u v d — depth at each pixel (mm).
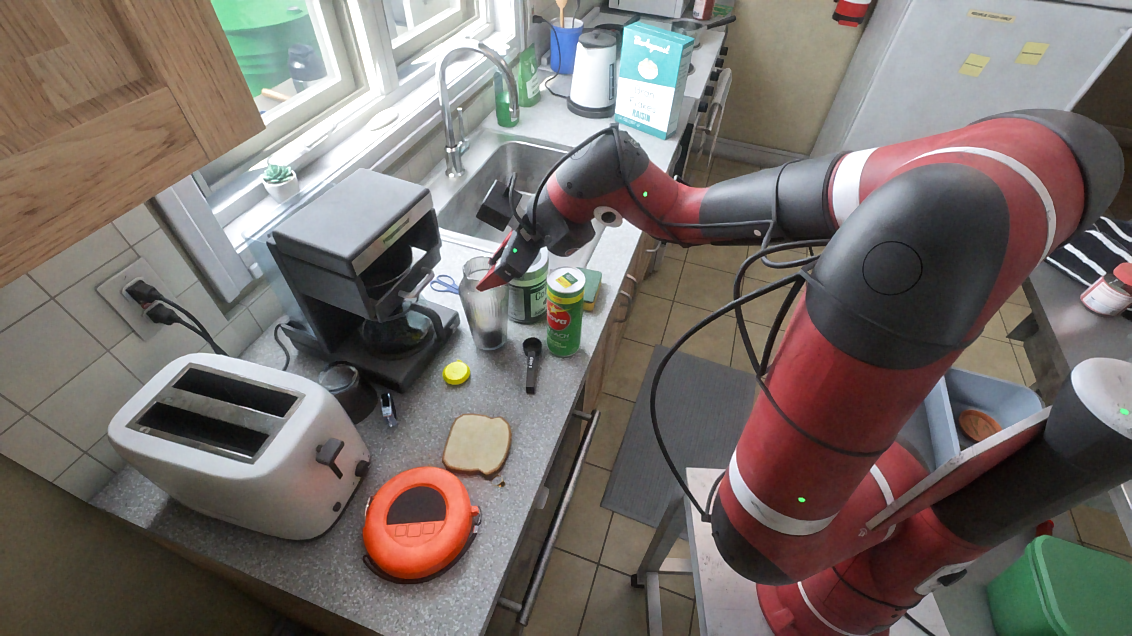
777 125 3045
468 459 789
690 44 1384
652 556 1252
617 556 1558
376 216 705
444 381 902
